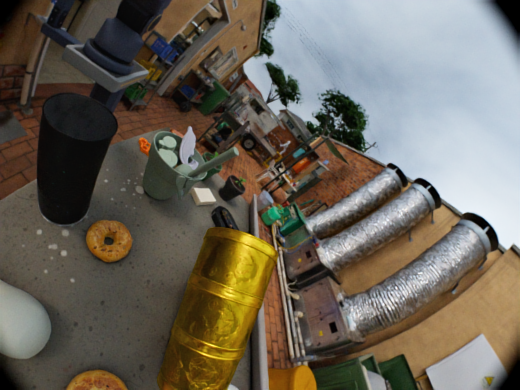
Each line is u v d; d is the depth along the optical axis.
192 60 2.433
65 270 0.138
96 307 0.150
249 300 0.197
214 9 2.841
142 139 0.457
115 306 0.175
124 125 1.414
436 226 1.983
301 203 5.623
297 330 1.558
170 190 0.367
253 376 0.250
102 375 0.084
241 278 0.204
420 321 1.353
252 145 5.948
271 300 1.743
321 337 1.446
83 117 0.148
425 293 1.224
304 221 3.535
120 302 0.186
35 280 0.091
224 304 0.181
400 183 2.760
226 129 3.372
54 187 0.119
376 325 1.436
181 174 0.320
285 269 2.578
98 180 0.268
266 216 3.035
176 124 2.543
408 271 1.546
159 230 0.350
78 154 0.117
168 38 1.438
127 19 0.159
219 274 0.202
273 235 2.942
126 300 0.197
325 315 1.625
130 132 1.452
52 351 0.062
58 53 0.748
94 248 0.184
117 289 0.196
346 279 2.799
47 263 0.118
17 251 0.082
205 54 2.572
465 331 0.697
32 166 0.461
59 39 0.124
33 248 0.106
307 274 2.379
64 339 0.084
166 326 0.221
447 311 1.042
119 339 0.146
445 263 1.208
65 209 0.150
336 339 1.318
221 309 0.177
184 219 0.445
